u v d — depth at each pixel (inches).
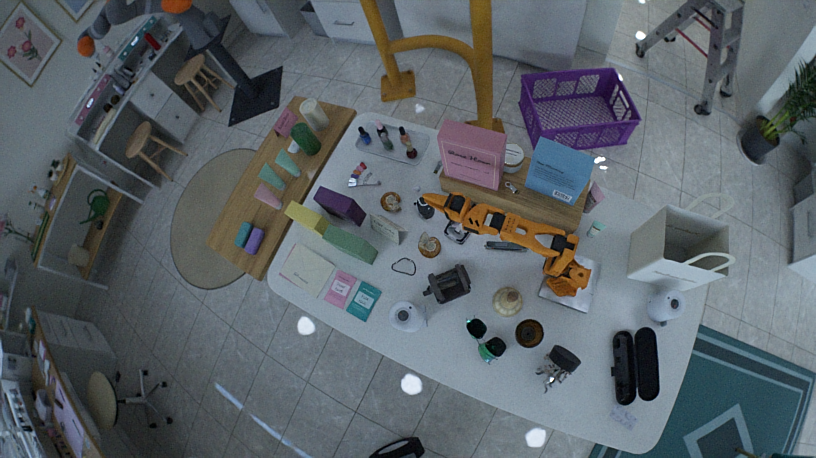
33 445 28.05
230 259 42.19
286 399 62.46
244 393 64.13
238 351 67.70
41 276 63.06
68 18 46.46
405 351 34.27
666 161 65.26
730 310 51.47
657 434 25.93
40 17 36.81
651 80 73.05
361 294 36.83
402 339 34.75
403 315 31.60
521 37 69.97
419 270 36.96
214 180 85.49
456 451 54.18
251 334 68.58
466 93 79.97
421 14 76.29
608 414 28.13
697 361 49.99
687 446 44.16
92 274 84.92
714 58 53.28
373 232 39.38
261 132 88.04
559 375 29.96
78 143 68.18
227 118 93.66
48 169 59.62
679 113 68.53
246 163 84.95
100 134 63.49
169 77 91.64
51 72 49.40
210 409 63.80
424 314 35.21
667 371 28.14
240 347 67.95
